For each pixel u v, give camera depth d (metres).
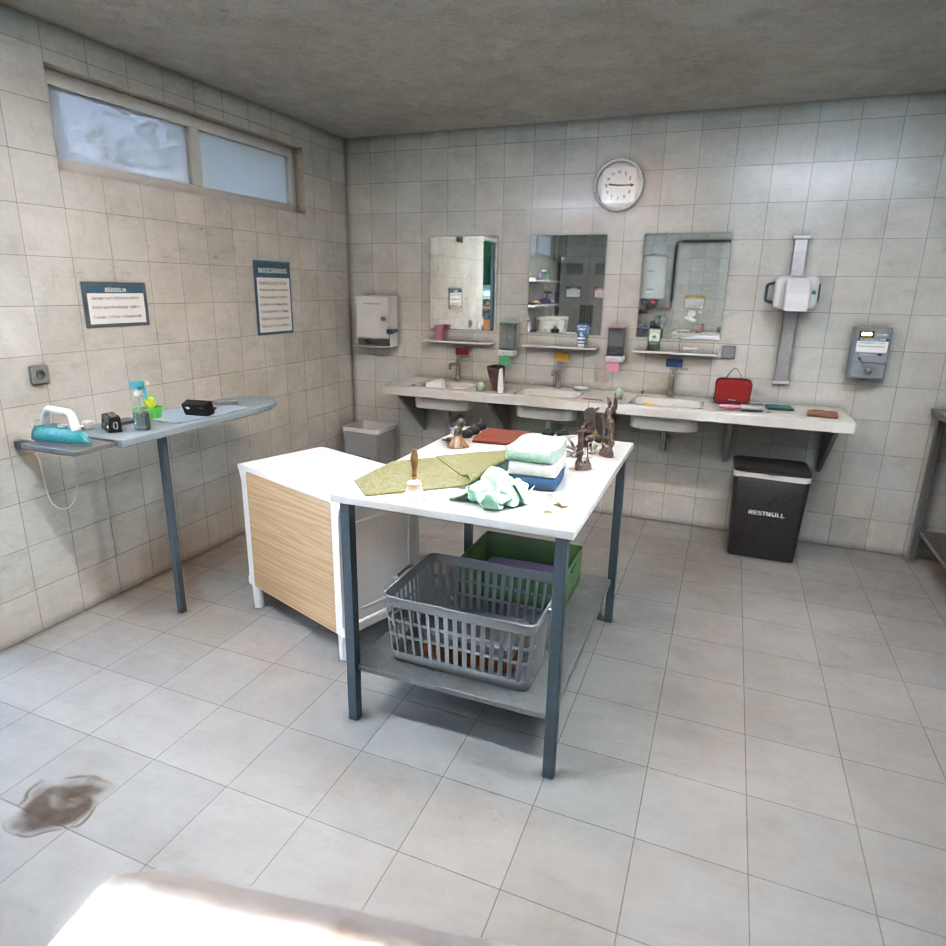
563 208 4.027
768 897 1.632
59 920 1.541
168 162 3.253
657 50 2.718
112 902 0.561
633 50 2.723
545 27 2.500
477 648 2.192
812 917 1.581
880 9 2.291
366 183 4.484
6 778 1.977
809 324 3.675
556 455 2.092
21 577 2.697
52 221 2.644
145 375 3.157
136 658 2.620
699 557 3.713
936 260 3.381
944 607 3.168
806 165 3.492
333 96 3.462
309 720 2.265
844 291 3.571
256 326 3.854
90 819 1.832
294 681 2.486
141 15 2.453
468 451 2.578
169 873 0.646
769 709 2.368
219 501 3.736
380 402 4.882
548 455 2.040
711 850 1.766
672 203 3.787
